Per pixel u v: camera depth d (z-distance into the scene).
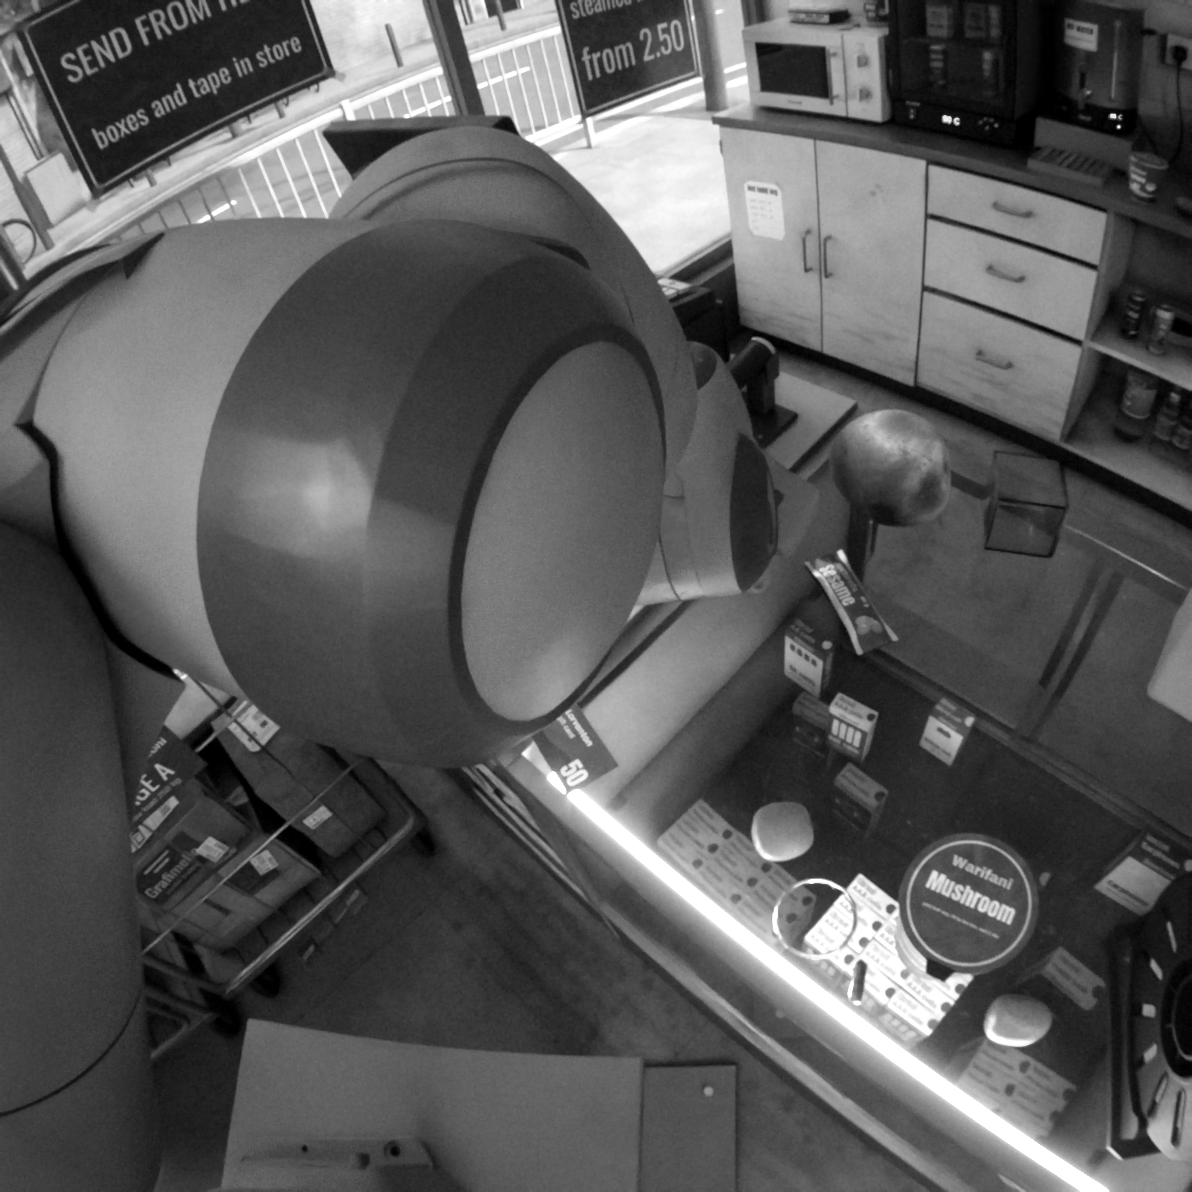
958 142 1.594
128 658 0.140
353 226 0.126
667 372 0.263
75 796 0.108
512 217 0.187
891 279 1.947
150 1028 1.196
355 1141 0.439
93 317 0.119
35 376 0.122
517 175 0.189
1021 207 1.490
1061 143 1.449
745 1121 1.092
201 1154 1.158
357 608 0.095
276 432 0.094
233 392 0.097
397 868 1.578
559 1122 0.441
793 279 2.229
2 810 0.091
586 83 1.808
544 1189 0.407
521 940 1.419
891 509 0.711
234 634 0.104
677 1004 1.271
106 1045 0.112
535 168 0.185
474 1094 0.464
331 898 1.314
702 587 0.499
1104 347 1.563
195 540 0.104
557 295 0.111
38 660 0.101
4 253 0.541
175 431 0.103
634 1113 0.437
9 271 0.553
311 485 0.093
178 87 1.146
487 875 1.531
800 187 1.961
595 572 0.117
